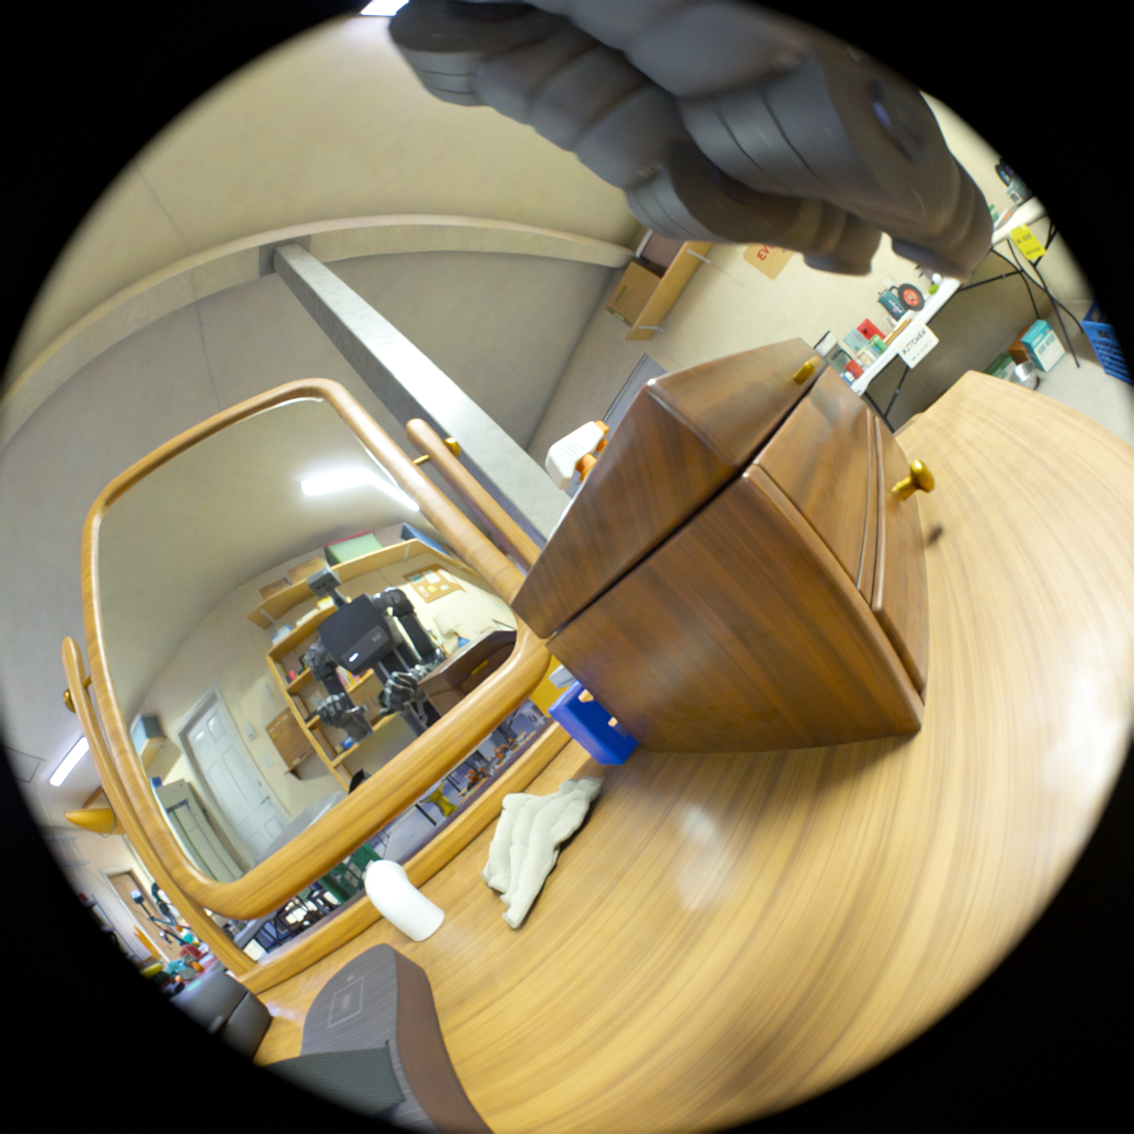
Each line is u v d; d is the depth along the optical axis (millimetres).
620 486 89
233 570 246
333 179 651
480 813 235
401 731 237
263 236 618
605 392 3232
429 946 105
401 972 69
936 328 1148
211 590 227
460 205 1180
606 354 2993
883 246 1077
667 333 2534
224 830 133
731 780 108
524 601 170
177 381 801
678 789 127
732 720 109
